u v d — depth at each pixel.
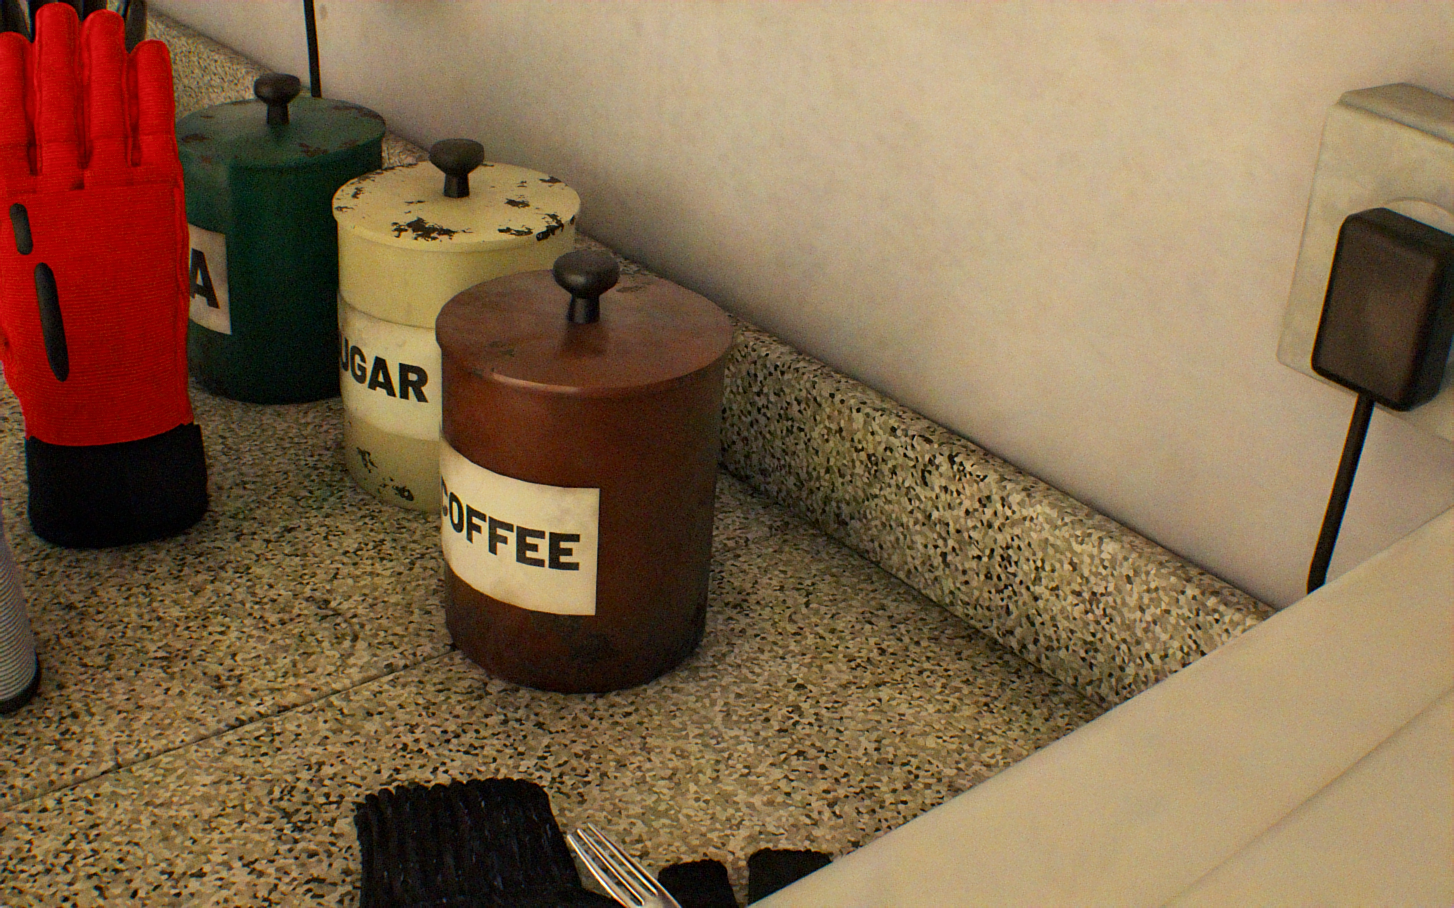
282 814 0.538
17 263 0.631
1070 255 0.611
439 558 0.691
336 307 0.794
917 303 0.681
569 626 0.598
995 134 0.624
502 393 0.561
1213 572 0.595
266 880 0.508
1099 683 0.626
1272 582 0.575
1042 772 0.161
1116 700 0.622
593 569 0.587
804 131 0.707
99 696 0.583
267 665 0.612
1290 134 0.523
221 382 0.801
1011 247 0.633
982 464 0.654
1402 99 0.459
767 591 0.689
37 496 0.668
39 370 0.642
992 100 0.621
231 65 1.111
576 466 0.568
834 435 0.711
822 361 0.736
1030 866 0.148
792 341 0.749
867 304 0.704
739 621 0.668
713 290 0.784
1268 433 0.561
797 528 0.738
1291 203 0.530
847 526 0.720
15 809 0.521
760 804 0.566
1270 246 0.541
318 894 0.505
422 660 0.628
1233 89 0.536
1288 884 0.147
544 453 0.566
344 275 0.697
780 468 0.746
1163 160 0.567
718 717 0.609
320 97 0.909
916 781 0.583
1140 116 0.569
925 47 0.640
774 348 0.738
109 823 0.522
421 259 0.667
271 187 0.750
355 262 0.684
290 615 0.644
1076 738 0.167
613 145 0.817
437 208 0.691
